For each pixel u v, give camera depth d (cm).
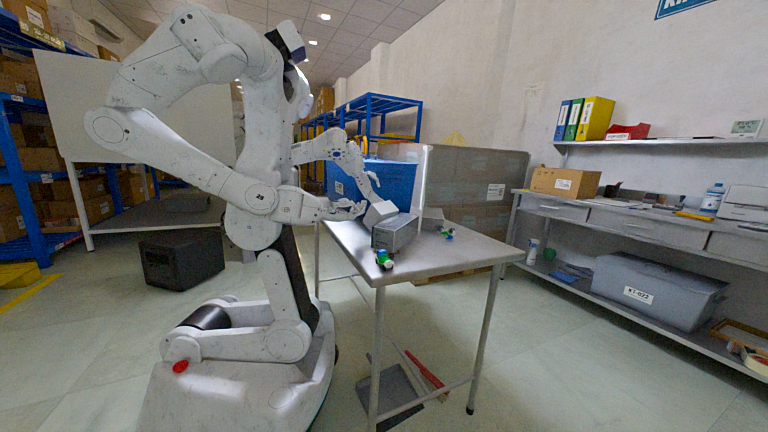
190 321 87.2
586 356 144.0
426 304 184.4
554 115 235.5
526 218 266.1
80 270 203.0
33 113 289.8
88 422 96.4
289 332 81.0
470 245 89.5
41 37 211.1
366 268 67.1
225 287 190.9
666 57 169.7
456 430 100.9
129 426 95.8
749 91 142.0
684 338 134.6
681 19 163.1
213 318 91.8
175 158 53.7
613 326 172.4
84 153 216.2
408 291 200.4
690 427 108.1
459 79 316.0
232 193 57.4
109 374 116.1
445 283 216.5
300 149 90.9
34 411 99.2
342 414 104.3
